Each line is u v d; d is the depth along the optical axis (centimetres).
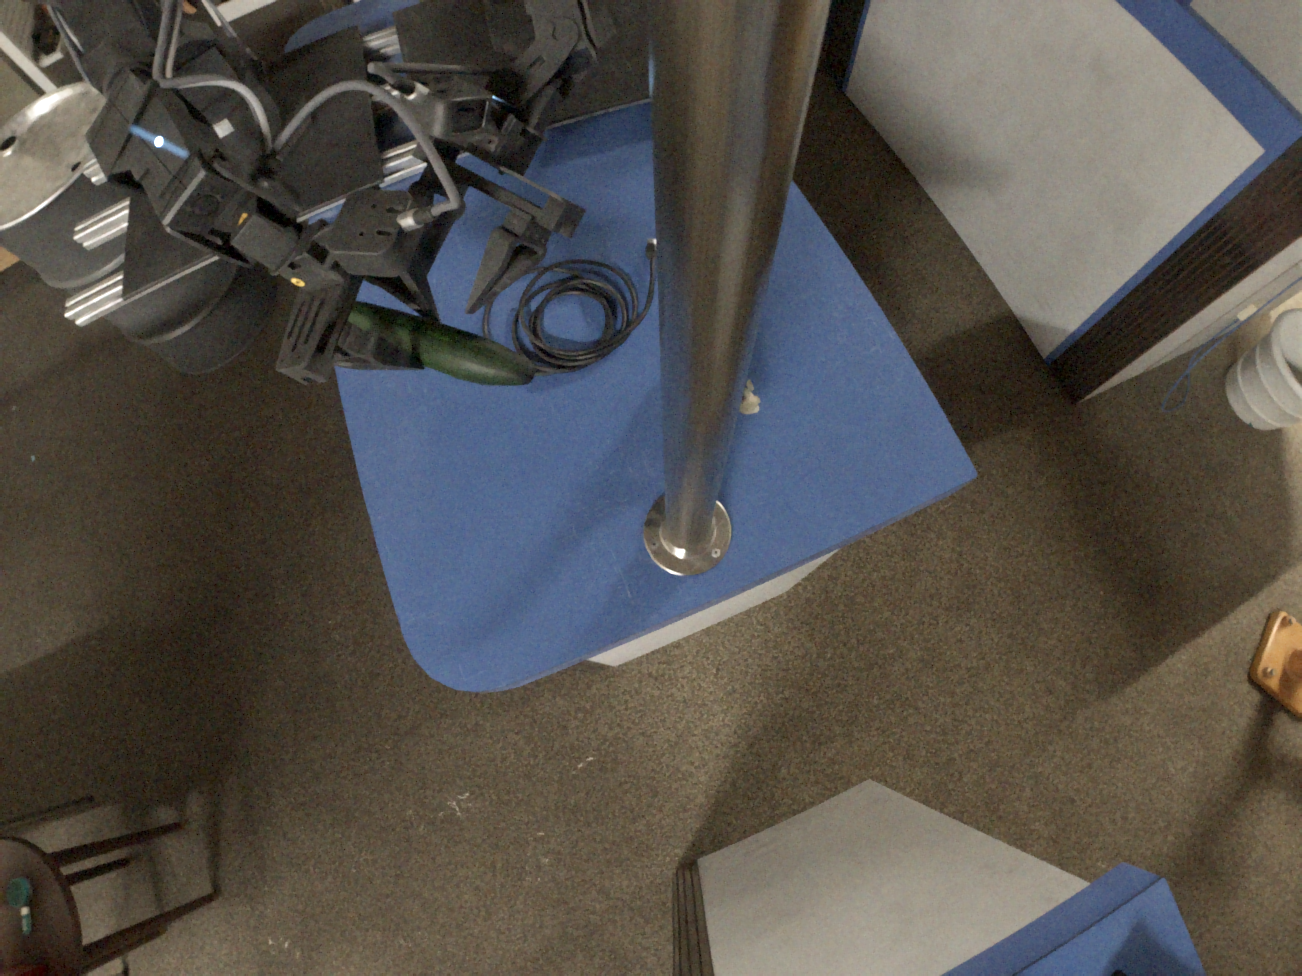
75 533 155.5
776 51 10.1
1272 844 121.2
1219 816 124.3
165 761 136.6
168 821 132.2
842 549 147.9
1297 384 128.8
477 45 70.4
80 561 152.9
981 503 149.8
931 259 171.1
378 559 150.6
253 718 139.7
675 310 19.9
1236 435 153.0
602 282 62.6
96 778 135.2
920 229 174.3
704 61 10.5
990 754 132.6
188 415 164.9
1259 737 129.0
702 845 130.0
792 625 143.3
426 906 126.9
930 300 166.9
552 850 130.4
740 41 9.9
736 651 142.1
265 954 123.1
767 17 9.4
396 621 146.1
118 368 171.5
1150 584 142.0
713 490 38.7
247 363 168.9
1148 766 129.2
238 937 124.2
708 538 52.6
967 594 143.6
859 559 147.0
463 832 131.8
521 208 41.3
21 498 159.7
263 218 33.0
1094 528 146.9
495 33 66.9
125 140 28.5
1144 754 130.1
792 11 9.4
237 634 145.9
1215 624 138.0
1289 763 126.5
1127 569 143.4
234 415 164.0
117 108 28.6
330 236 31.9
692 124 12.2
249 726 139.2
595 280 62.5
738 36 9.8
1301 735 128.3
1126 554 144.5
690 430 28.7
